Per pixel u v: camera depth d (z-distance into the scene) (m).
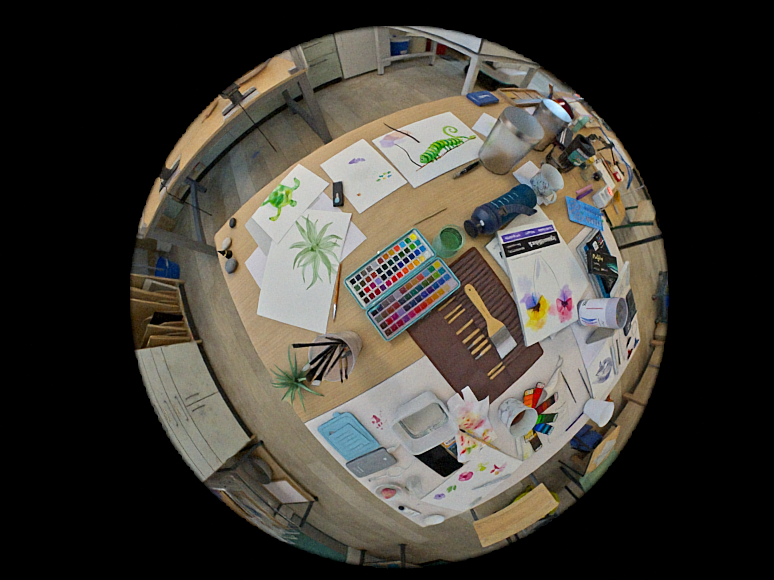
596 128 0.539
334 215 0.503
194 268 1.243
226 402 1.160
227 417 1.031
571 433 0.484
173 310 1.052
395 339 0.496
